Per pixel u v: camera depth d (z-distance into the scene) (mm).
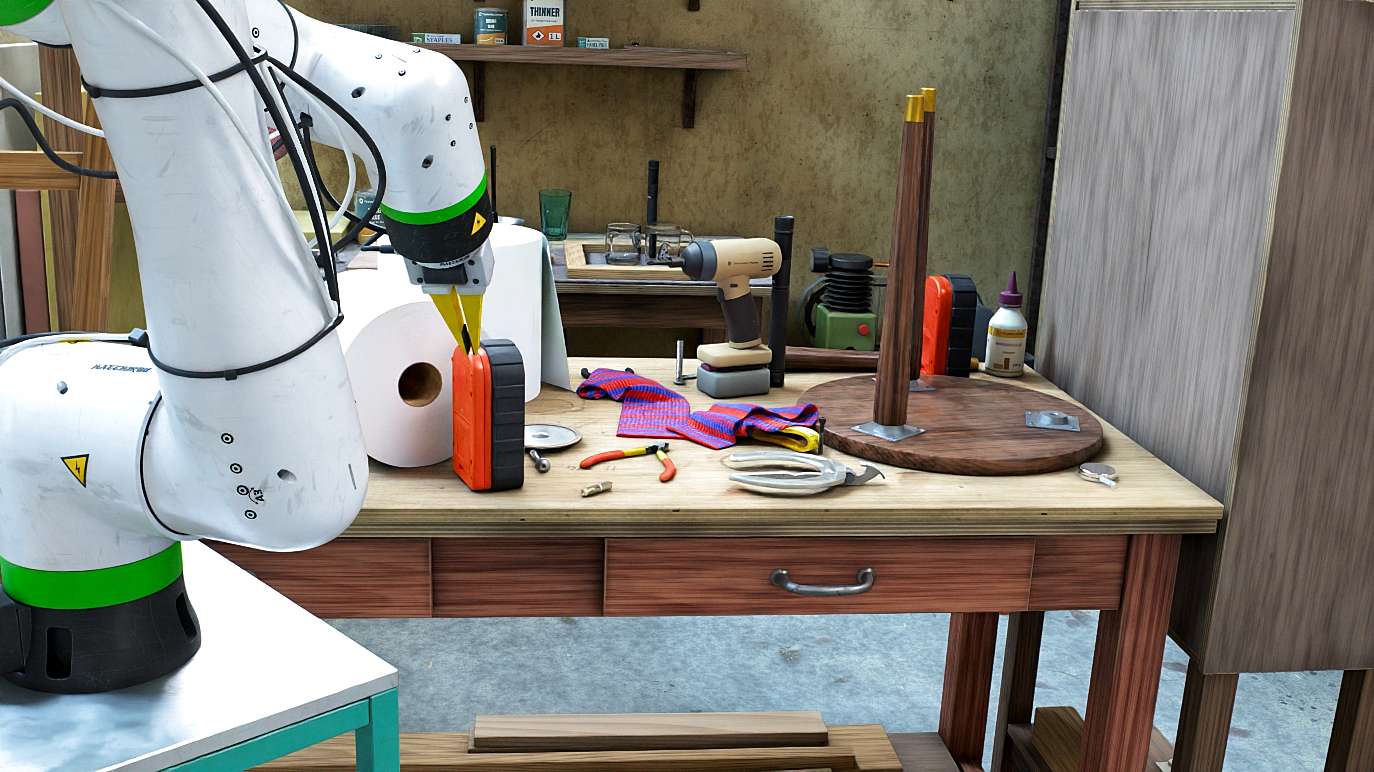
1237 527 1543
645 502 1460
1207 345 1593
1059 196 2049
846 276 3647
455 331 1371
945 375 1978
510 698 2740
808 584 1513
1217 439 1568
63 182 1457
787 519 1467
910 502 1493
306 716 1005
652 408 1800
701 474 1558
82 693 993
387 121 1119
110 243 1498
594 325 3181
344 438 924
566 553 1490
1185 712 1641
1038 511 1498
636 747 2106
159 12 738
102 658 997
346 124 1139
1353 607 1590
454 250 1232
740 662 2938
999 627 3161
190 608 1076
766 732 2125
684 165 3781
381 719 1057
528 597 1499
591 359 2061
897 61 3768
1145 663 1601
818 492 1513
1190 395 1634
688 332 3909
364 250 1297
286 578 1443
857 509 1473
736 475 1506
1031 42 3795
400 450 1526
